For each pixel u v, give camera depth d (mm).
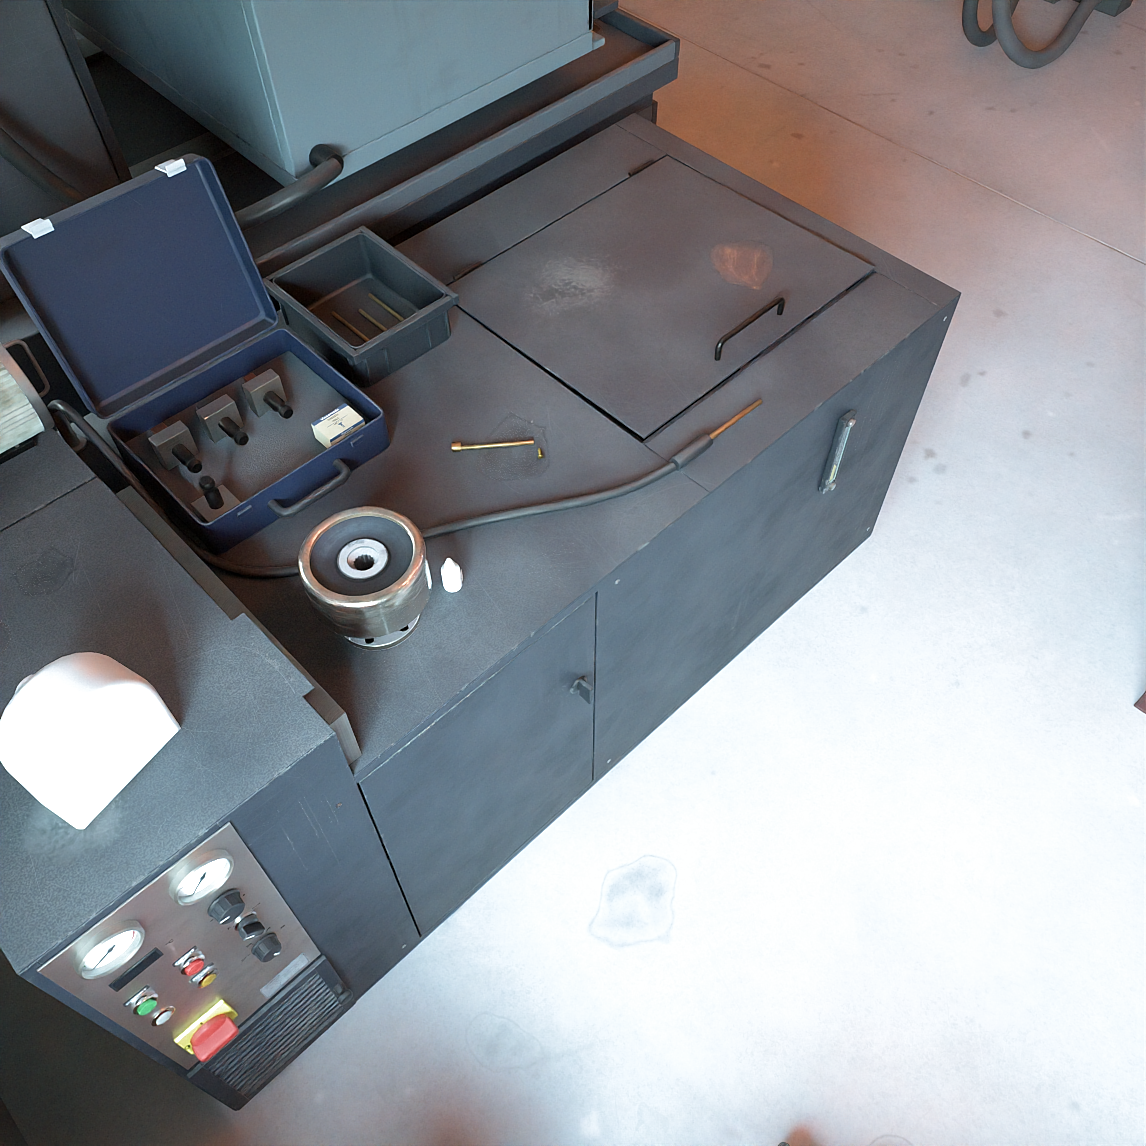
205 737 1120
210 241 1489
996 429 2524
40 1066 1712
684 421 1546
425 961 1800
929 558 2299
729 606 1837
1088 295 2806
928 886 1872
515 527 1431
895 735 2047
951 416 2551
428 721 1269
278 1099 1679
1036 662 2142
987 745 2033
